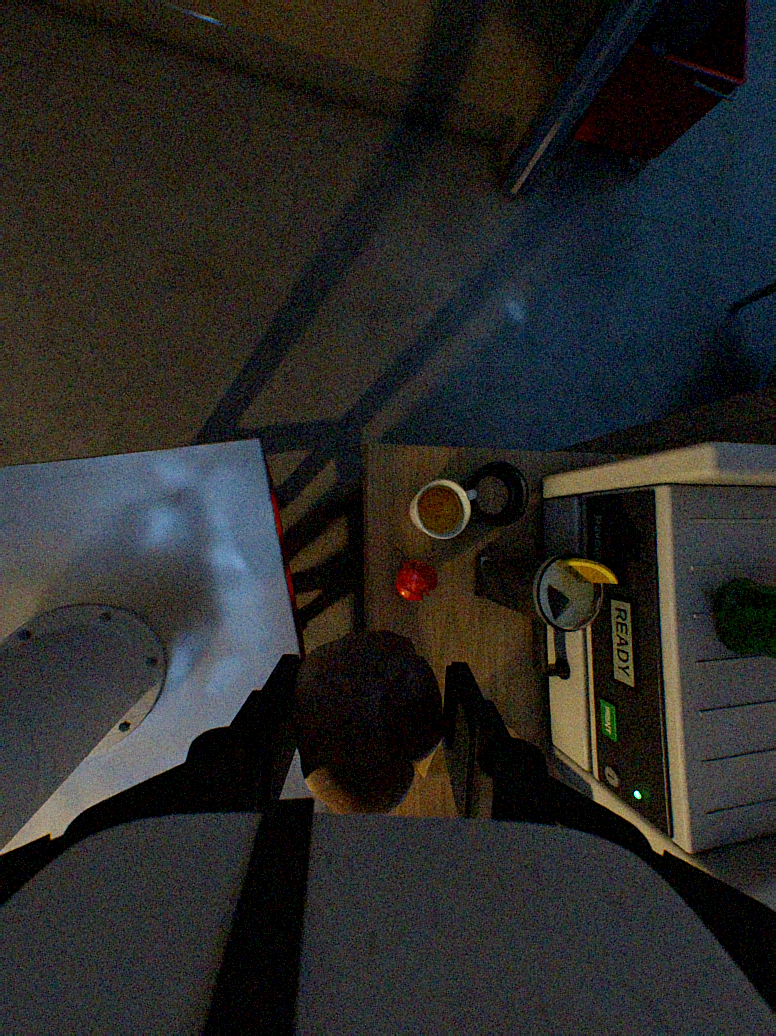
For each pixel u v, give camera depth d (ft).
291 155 3.861
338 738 0.375
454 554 1.563
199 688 1.213
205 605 1.225
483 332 4.371
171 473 1.211
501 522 1.570
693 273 5.223
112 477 1.169
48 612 1.093
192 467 1.228
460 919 0.168
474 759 0.343
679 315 5.141
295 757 1.282
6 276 3.217
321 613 3.786
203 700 1.215
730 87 4.022
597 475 1.349
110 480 1.168
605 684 1.310
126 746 1.158
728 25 4.136
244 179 3.734
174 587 1.203
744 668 1.155
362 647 0.439
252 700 0.400
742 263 5.458
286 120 3.860
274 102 3.835
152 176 3.525
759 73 5.613
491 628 1.596
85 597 1.142
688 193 5.234
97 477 1.159
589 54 3.288
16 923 0.166
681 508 1.116
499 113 4.168
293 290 3.820
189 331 3.556
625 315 4.910
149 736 1.174
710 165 5.346
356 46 3.607
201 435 3.552
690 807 1.083
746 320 5.449
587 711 1.414
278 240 3.798
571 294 4.704
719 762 1.108
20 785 0.645
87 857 0.194
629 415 4.880
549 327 4.607
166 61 3.594
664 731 1.121
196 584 1.220
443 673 1.533
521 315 4.510
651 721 1.152
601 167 4.873
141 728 1.169
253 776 0.313
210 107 3.678
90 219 3.386
